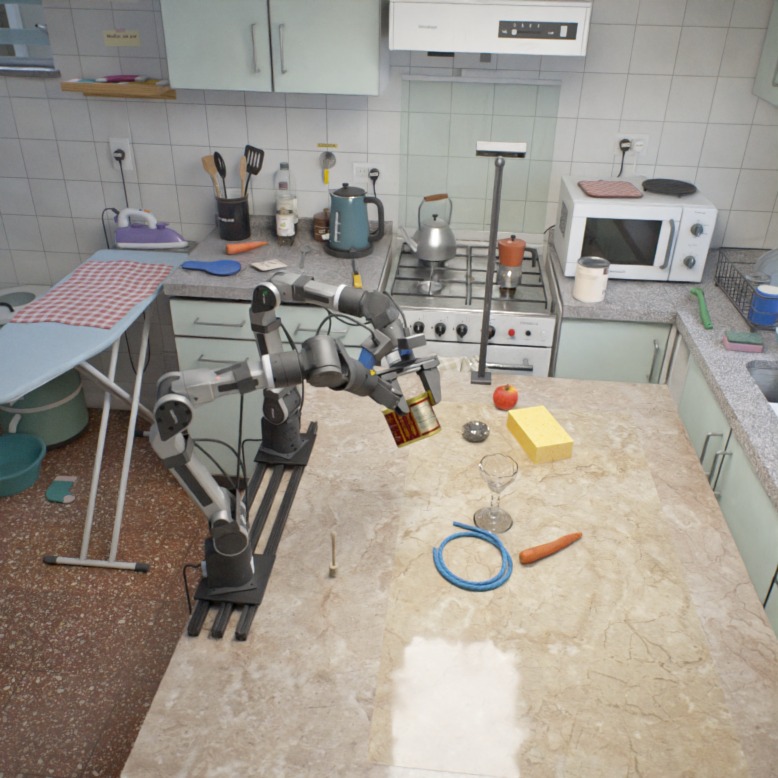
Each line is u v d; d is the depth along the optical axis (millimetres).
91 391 3395
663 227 2405
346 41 2265
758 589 1659
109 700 2110
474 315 2379
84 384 3379
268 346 1658
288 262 2607
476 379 2148
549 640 1351
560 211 2667
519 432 1880
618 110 2603
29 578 2508
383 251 2721
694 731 1198
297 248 2730
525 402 2067
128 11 2587
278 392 1697
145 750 1151
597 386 2151
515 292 2495
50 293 2439
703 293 2367
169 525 2753
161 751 1150
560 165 2712
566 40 2093
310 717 1206
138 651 2258
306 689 1252
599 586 1469
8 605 2404
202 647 1322
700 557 1547
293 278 1578
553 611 1411
